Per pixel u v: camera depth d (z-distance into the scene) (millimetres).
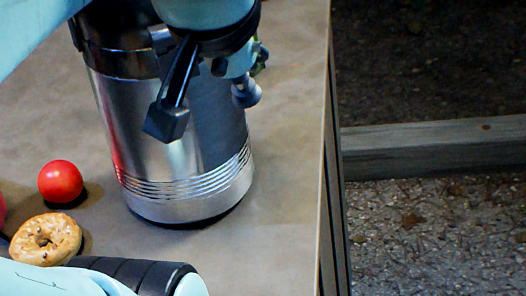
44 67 1543
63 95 1480
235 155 1187
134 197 1223
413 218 2540
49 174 1274
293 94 1379
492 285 2345
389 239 2505
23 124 1447
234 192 1215
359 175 2666
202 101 1109
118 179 1237
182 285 786
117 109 1123
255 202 1240
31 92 1501
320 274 1290
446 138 2569
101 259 821
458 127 2590
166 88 1084
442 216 2531
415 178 2646
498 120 2580
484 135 2550
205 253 1193
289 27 1496
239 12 708
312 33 1473
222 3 693
